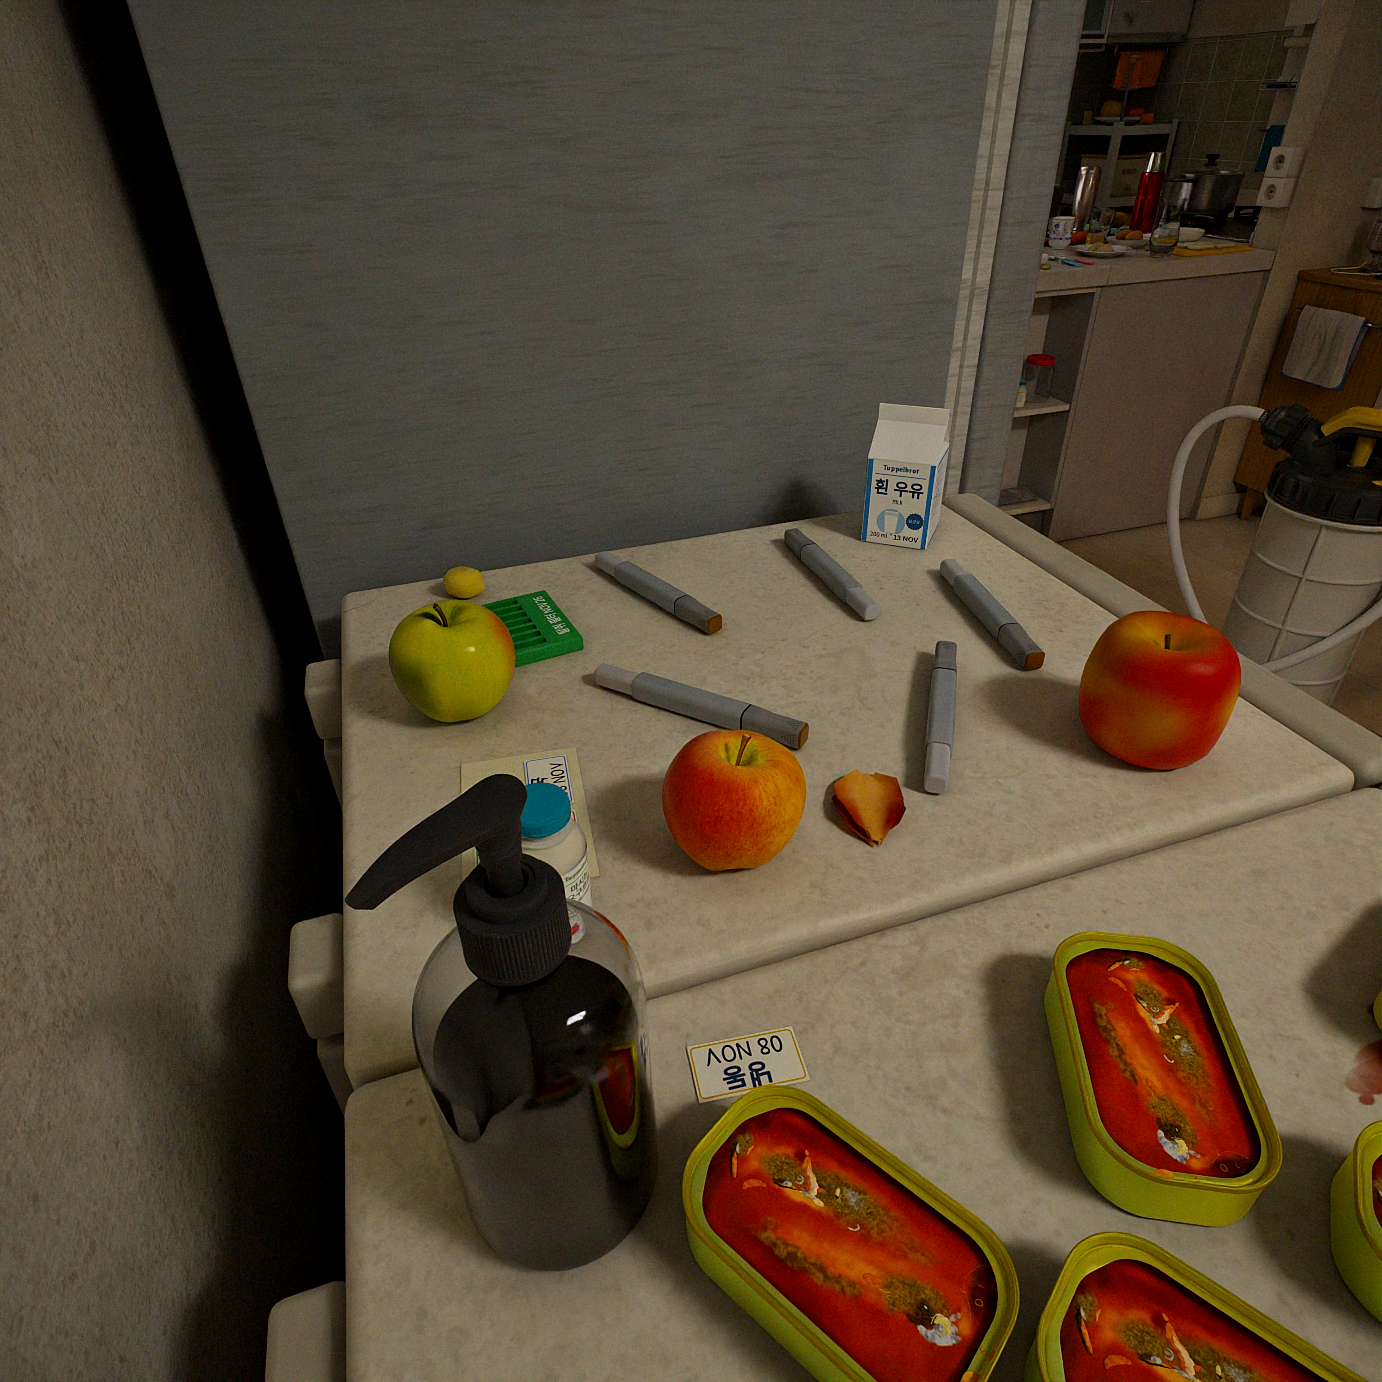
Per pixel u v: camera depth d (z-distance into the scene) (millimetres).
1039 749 523
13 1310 257
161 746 479
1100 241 2757
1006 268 806
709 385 774
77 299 493
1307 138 2495
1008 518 808
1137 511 3038
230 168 590
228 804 583
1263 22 4026
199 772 536
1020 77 728
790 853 456
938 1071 352
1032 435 2914
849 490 875
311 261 632
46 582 379
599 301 708
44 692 356
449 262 660
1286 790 490
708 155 678
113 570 462
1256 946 400
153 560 532
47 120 505
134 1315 326
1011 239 792
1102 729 502
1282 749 518
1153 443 2903
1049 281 2454
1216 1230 301
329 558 746
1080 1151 317
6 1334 252
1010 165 761
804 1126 313
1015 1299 261
